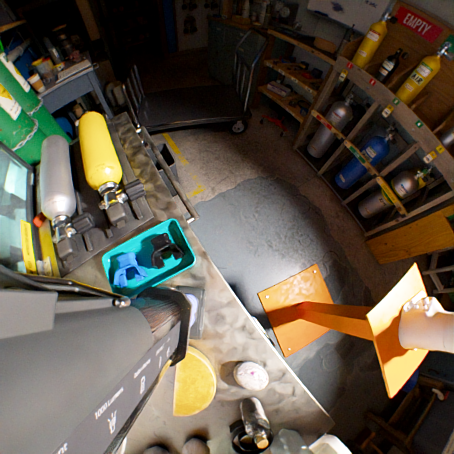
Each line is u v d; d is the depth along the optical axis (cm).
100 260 29.0
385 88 63.9
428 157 62.5
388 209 140.0
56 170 26.5
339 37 86.2
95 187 28.9
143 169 36.9
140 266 29.3
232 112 135.9
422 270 135.7
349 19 69.0
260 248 126.5
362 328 52.4
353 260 131.0
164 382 22.8
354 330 57.3
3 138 26.8
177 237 32.0
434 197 72.4
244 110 134.0
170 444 17.7
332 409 84.8
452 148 57.9
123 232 31.0
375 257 133.6
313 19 88.8
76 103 137.3
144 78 200.6
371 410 82.3
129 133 40.7
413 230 89.9
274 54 130.9
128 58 235.9
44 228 29.0
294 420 21.5
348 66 72.9
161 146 107.4
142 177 36.2
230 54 145.4
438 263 121.6
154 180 36.2
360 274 127.2
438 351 82.5
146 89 188.0
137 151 38.7
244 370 23.3
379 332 34.9
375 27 47.5
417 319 31.1
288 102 148.7
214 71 185.8
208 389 21.2
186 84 196.5
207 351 25.9
